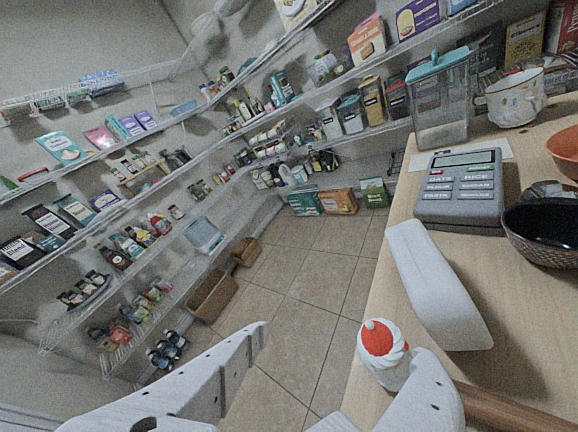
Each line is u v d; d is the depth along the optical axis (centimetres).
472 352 19.5
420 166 46.6
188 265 174.0
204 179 188.8
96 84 112.9
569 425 13.5
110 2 142.0
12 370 86.1
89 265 127.7
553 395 15.7
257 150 215.5
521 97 37.8
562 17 75.3
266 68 160.7
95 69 134.3
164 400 5.1
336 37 125.0
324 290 136.1
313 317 124.7
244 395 108.4
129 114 147.3
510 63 93.8
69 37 125.8
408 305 25.4
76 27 128.4
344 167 186.4
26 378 87.2
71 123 124.7
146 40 157.9
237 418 101.6
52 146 105.1
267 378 109.6
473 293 23.2
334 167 176.8
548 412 15.2
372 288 29.3
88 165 128.6
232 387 6.9
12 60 108.9
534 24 83.8
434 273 18.5
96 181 132.1
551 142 29.1
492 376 17.8
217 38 154.4
